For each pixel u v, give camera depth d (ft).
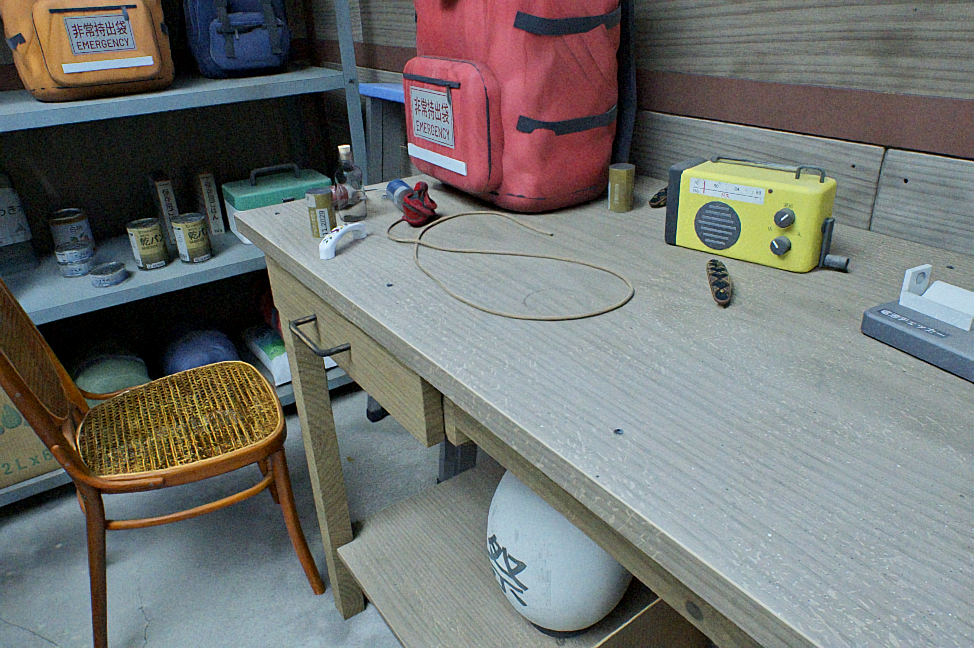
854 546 1.295
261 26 5.545
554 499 1.885
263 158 6.999
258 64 5.640
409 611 3.750
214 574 4.836
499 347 2.053
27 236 5.580
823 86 2.802
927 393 1.738
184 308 7.057
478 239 2.911
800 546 1.301
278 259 2.990
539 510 3.153
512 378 1.892
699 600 1.503
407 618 3.710
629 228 2.950
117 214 6.418
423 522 4.362
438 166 3.268
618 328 2.129
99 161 6.193
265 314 6.708
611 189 3.124
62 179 6.079
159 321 6.959
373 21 5.683
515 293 2.398
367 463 5.879
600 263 2.610
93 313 6.587
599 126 3.068
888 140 2.653
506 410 1.753
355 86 5.683
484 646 3.533
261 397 4.446
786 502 1.409
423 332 2.163
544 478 1.897
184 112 6.448
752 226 2.484
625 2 3.136
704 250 2.651
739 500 1.421
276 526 5.240
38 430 3.478
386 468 5.807
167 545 5.111
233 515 5.369
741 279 2.419
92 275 5.231
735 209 2.505
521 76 2.840
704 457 1.550
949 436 1.579
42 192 6.028
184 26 5.732
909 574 1.231
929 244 2.649
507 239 2.895
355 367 2.687
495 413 1.778
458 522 4.348
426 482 5.622
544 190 3.055
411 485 5.597
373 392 2.600
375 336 2.313
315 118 7.161
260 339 6.788
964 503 1.384
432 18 3.183
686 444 1.595
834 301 2.230
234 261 5.654
